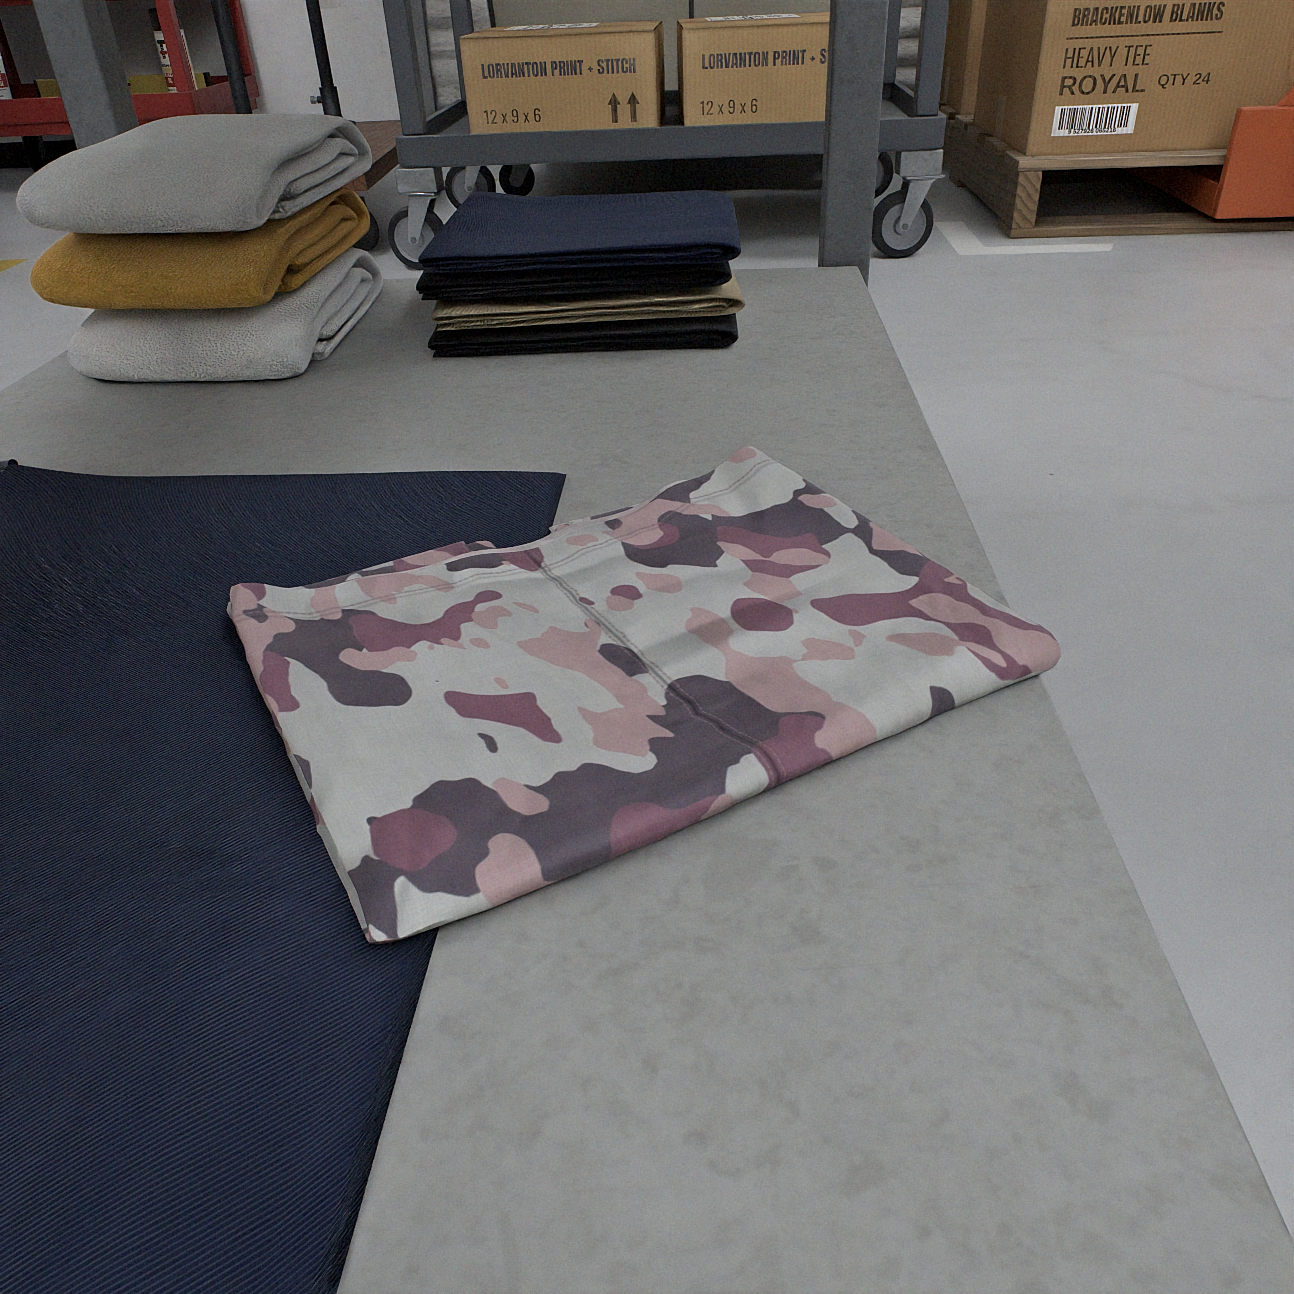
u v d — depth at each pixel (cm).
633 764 33.7
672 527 47.8
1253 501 93.1
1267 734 66.3
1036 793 33.3
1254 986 50.6
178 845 32.4
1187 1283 21.1
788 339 72.6
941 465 54.2
